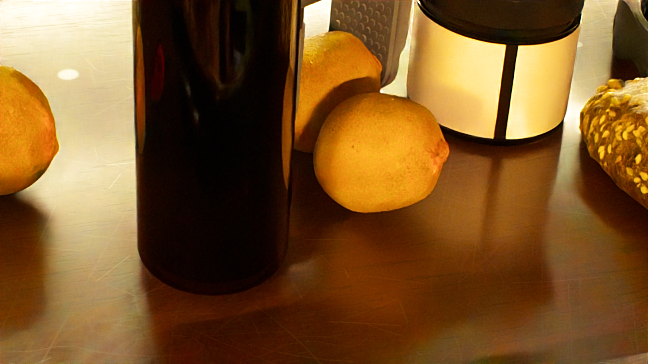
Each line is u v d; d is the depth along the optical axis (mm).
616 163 509
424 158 463
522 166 530
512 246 479
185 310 432
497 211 499
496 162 531
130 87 563
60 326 419
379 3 523
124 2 639
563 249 480
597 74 609
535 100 534
